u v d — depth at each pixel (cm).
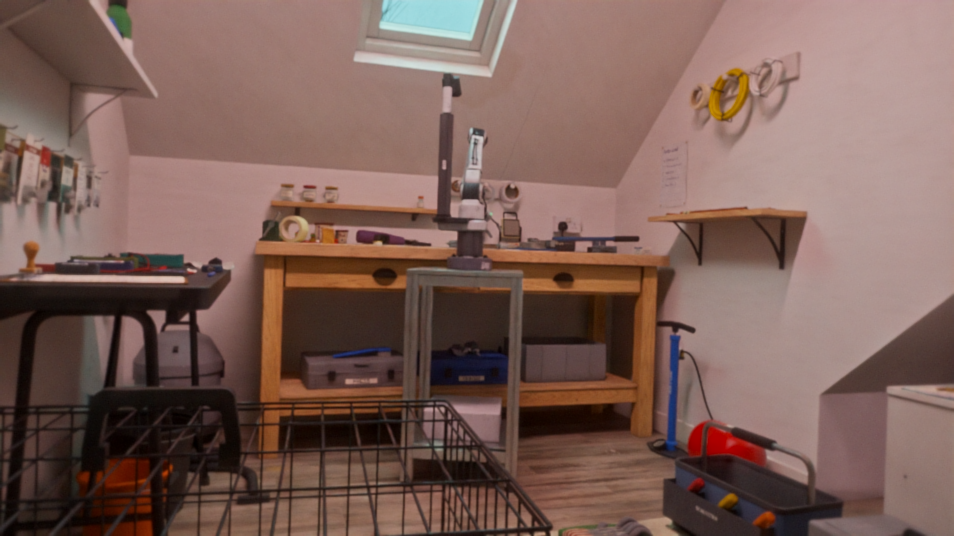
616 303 368.0
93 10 138.4
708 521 190.0
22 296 120.3
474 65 300.6
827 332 231.7
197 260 308.1
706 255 295.4
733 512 185.7
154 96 217.9
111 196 264.9
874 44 217.3
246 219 314.2
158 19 252.3
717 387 285.8
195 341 226.7
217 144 302.4
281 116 296.3
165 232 303.9
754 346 265.4
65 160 177.9
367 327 331.9
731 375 277.7
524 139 331.4
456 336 345.7
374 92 294.6
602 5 279.6
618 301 366.0
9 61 154.2
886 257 210.9
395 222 335.2
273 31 263.9
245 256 314.3
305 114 297.6
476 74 296.7
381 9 276.0
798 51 246.7
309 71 280.8
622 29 290.6
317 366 277.8
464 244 253.1
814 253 238.2
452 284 235.8
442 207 251.6
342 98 294.2
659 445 287.7
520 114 318.4
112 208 267.3
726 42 286.9
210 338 287.3
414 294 236.4
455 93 256.6
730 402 277.8
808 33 243.8
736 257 276.9
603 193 369.5
